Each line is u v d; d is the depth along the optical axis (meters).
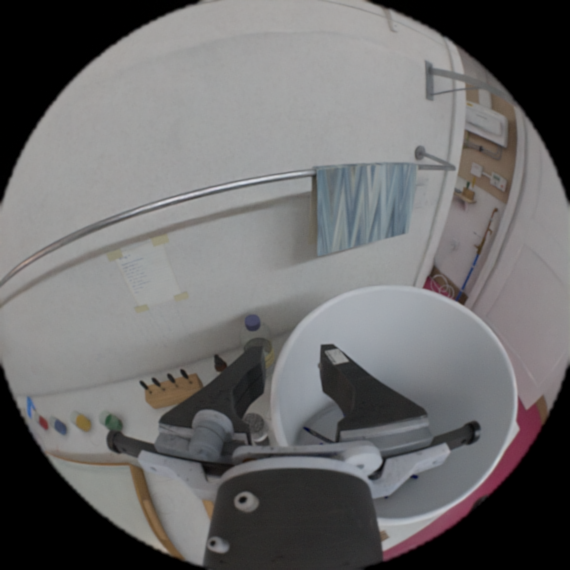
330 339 0.359
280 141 0.395
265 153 0.400
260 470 0.060
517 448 0.760
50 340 0.420
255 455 0.070
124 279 0.435
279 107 0.353
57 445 0.366
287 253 0.559
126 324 0.501
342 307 0.327
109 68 0.183
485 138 1.115
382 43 0.294
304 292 0.660
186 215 0.417
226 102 0.318
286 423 0.289
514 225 1.083
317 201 0.350
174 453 0.082
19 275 0.295
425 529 0.608
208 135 0.344
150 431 0.496
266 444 0.449
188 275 0.495
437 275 1.994
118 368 0.572
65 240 0.234
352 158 0.465
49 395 0.501
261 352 0.158
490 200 1.322
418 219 0.658
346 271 0.673
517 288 1.141
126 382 0.597
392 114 0.421
